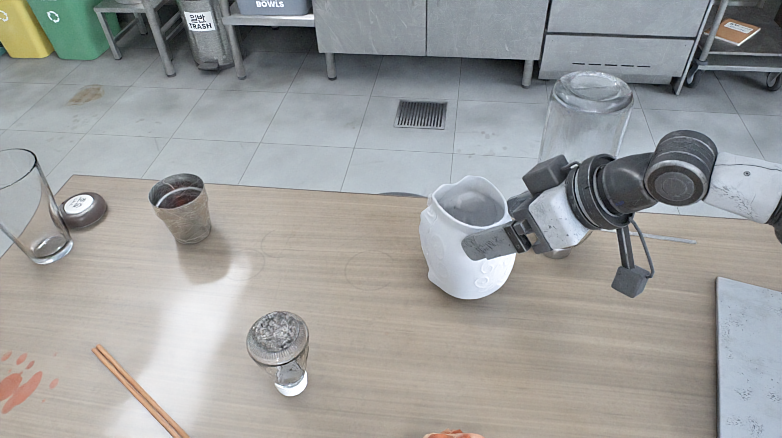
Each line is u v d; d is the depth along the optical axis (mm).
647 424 545
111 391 593
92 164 2164
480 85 2500
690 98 2365
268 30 3012
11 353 632
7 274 724
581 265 702
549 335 626
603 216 464
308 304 671
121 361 620
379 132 2253
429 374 596
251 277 706
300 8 2345
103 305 680
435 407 567
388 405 571
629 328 629
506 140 2182
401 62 2686
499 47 2307
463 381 588
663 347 609
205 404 578
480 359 607
